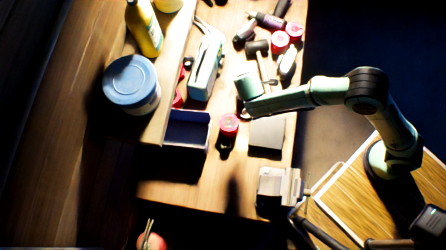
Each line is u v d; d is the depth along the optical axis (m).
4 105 0.625
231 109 1.514
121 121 1.034
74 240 0.971
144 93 0.927
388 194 1.254
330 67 2.518
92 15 0.899
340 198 1.263
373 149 1.245
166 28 1.137
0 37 0.588
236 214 1.361
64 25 0.780
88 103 0.954
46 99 0.757
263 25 1.651
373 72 0.805
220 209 1.372
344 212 1.245
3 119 0.627
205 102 1.534
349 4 2.699
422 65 2.475
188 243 2.166
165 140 1.482
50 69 0.755
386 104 0.802
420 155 1.063
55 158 0.825
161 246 1.437
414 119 2.338
